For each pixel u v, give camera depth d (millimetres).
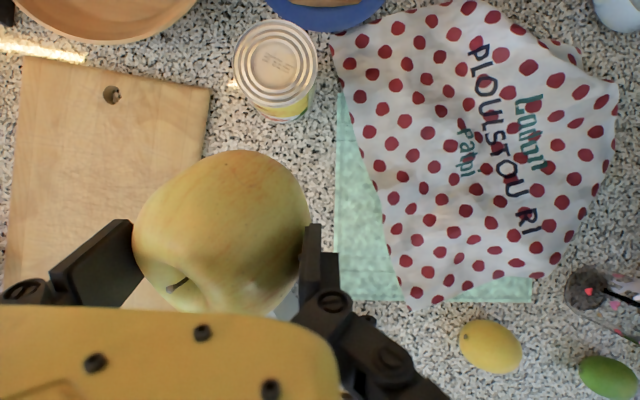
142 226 120
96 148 369
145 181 373
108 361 59
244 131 385
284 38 279
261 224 121
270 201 127
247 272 116
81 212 376
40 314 71
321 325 86
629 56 381
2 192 388
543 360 417
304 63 282
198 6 370
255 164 135
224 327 67
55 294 106
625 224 401
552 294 409
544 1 374
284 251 126
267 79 283
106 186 373
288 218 130
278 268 125
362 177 387
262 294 122
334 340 87
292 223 132
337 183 388
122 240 133
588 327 414
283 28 279
